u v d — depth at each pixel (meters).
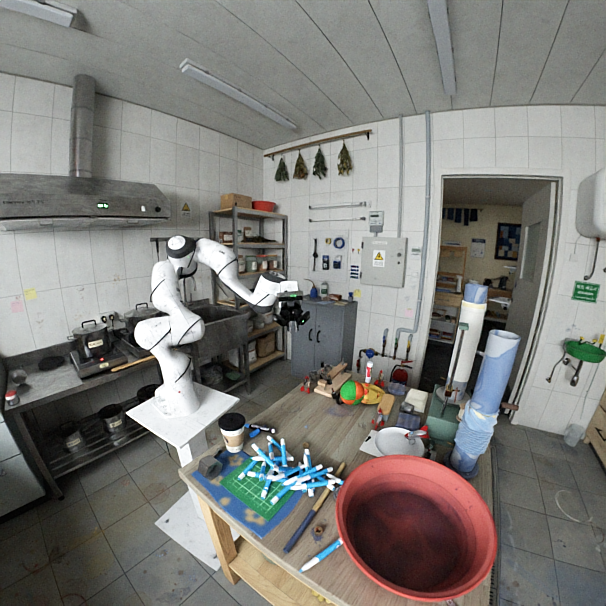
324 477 0.617
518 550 0.784
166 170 1.868
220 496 0.547
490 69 0.994
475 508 0.391
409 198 1.943
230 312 2.259
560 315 1.404
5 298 1.112
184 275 1.015
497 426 1.728
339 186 2.297
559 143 1.153
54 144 1.154
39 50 0.737
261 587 0.660
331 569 0.378
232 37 0.982
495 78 1.056
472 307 0.700
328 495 0.559
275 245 2.632
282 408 0.935
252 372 2.822
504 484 1.187
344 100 1.636
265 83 1.439
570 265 1.304
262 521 0.487
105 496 1.139
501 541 0.856
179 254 0.884
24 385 1.027
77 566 0.727
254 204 2.475
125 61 1.027
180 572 0.821
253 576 0.699
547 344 1.493
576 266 1.278
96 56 0.923
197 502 1.053
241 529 0.465
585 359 1.117
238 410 2.121
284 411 0.917
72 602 0.576
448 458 0.627
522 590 0.608
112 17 0.703
